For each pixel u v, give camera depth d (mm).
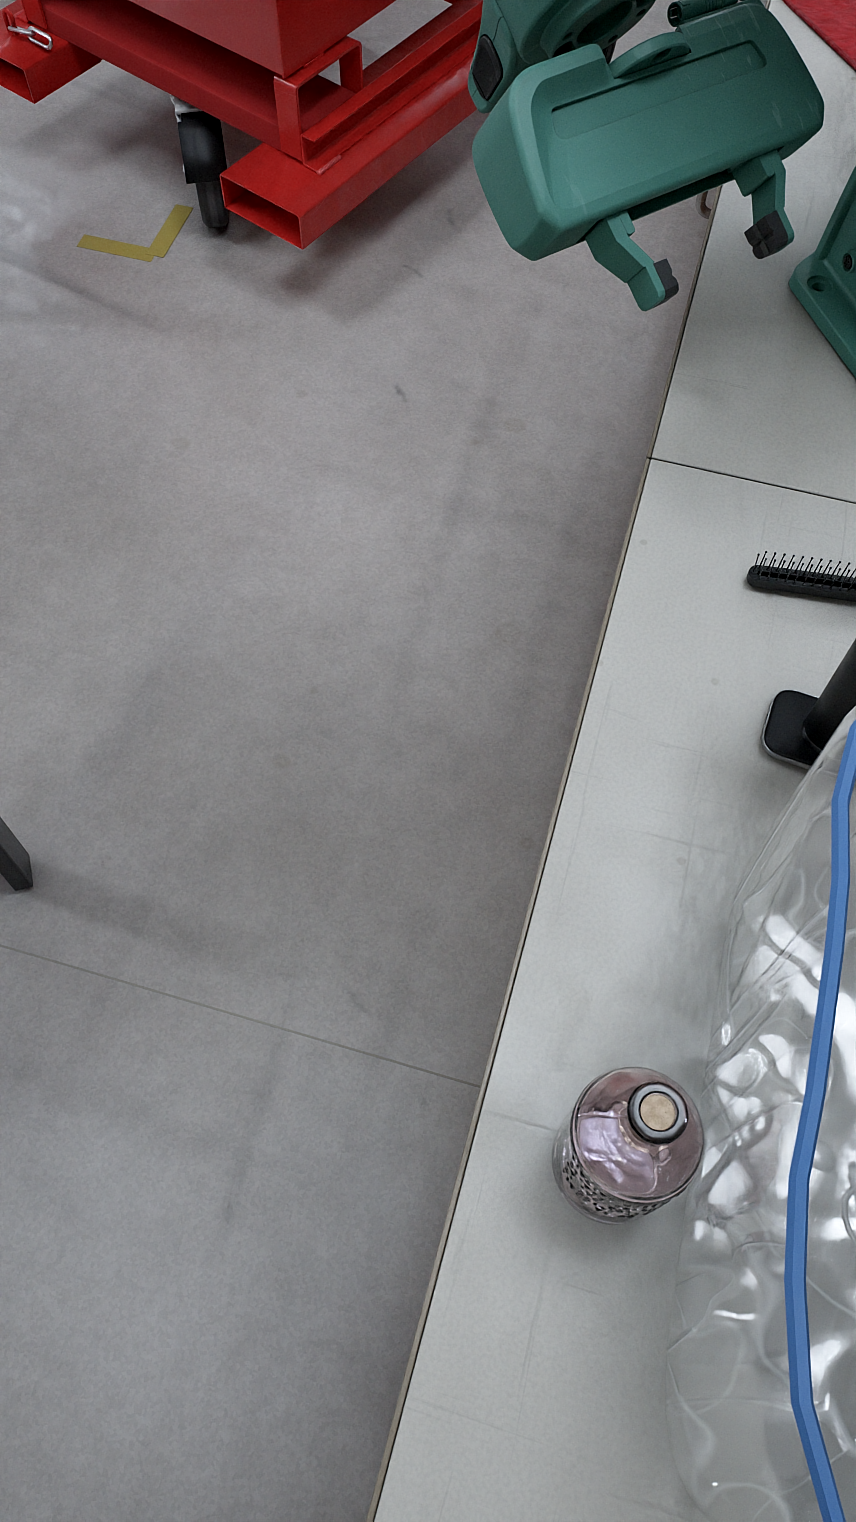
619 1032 520
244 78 1887
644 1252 476
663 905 550
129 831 1550
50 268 2087
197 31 1778
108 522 1806
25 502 1823
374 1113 1376
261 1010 1435
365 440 1896
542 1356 458
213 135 1958
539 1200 486
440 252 2121
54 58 2004
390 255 2116
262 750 1613
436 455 1882
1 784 1582
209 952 1470
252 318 2031
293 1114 1375
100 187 2199
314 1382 1240
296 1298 1279
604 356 1996
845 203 715
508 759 1611
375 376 1966
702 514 667
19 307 2037
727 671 615
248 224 2153
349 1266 1295
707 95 578
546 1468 439
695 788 581
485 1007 1440
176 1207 1323
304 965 1464
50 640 1698
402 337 2013
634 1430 446
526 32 566
